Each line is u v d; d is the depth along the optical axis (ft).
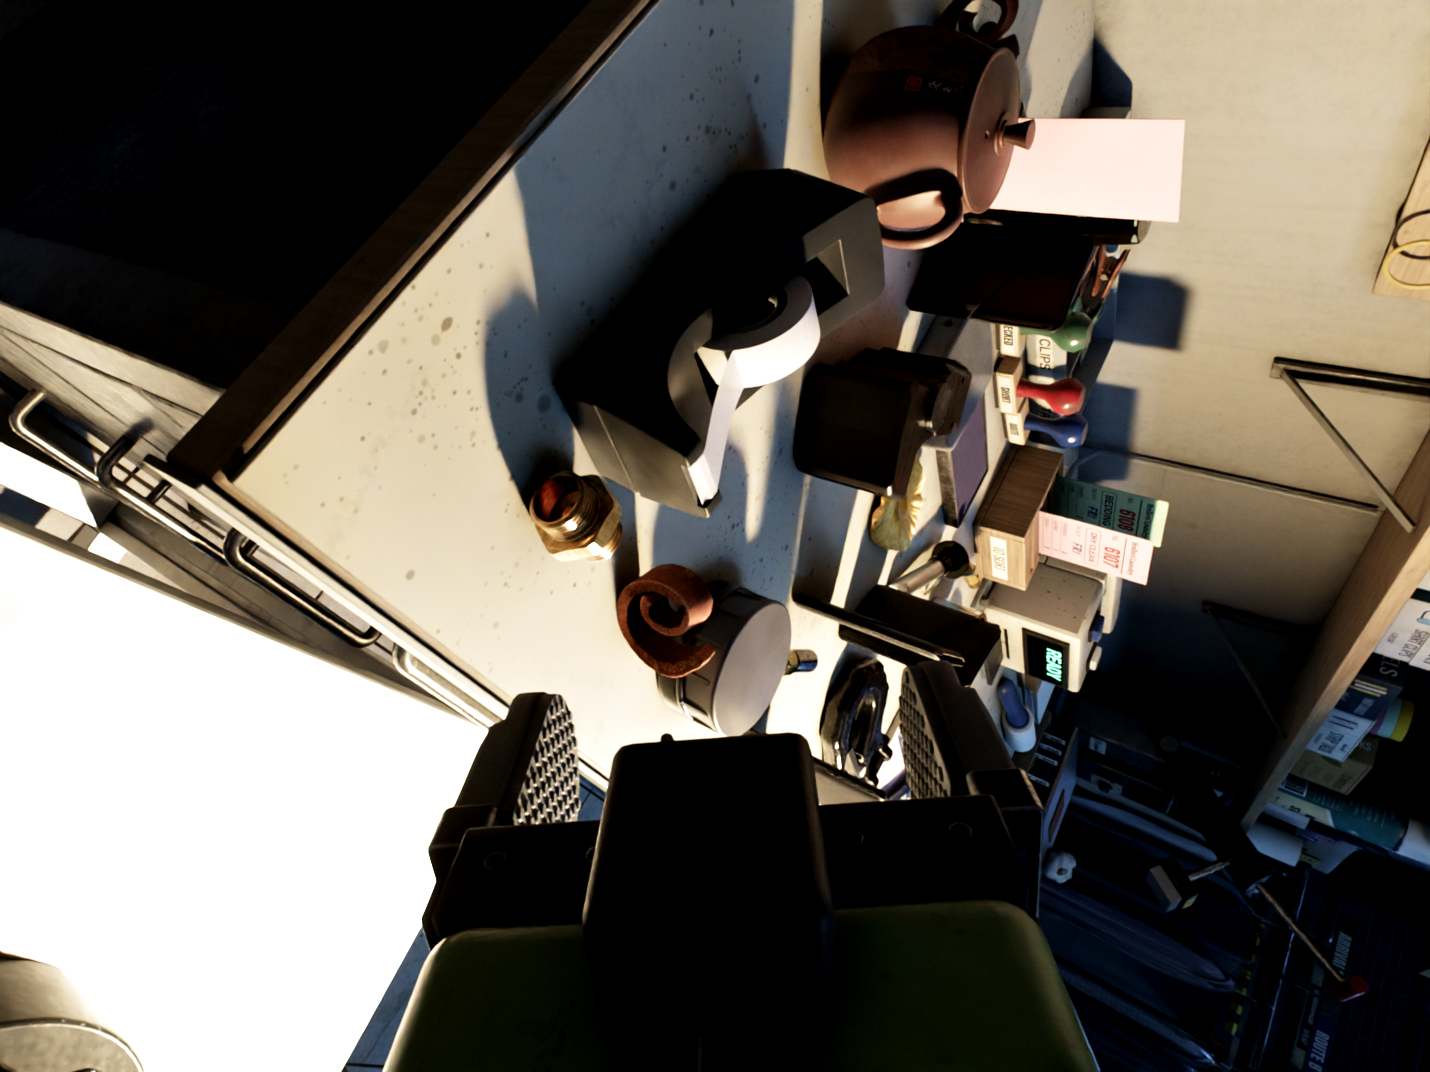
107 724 1.208
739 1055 0.346
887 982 0.369
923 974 0.370
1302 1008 12.222
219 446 0.758
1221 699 5.121
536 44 1.109
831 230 1.114
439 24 1.277
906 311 1.847
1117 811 9.304
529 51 1.104
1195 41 2.293
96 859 1.247
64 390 1.944
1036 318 1.676
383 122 1.139
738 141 1.197
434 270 0.850
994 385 2.520
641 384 0.985
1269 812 5.355
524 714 0.630
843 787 1.585
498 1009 0.378
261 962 1.542
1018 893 0.417
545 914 0.433
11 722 1.108
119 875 1.282
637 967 0.340
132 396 1.343
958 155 1.237
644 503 1.248
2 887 1.154
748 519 1.520
